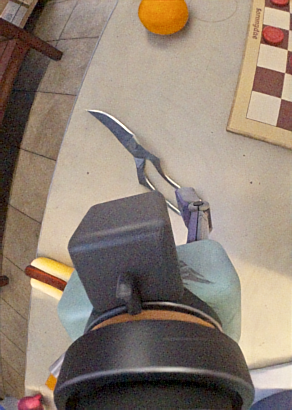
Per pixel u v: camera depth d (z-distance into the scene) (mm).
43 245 433
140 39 327
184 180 321
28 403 451
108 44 349
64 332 434
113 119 346
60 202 407
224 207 303
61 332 438
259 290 291
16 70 1076
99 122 365
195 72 301
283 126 255
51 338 453
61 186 404
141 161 337
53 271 374
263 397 280
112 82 352
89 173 379
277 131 259
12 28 892
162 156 330
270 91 256
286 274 276
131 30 331
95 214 61
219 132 297
